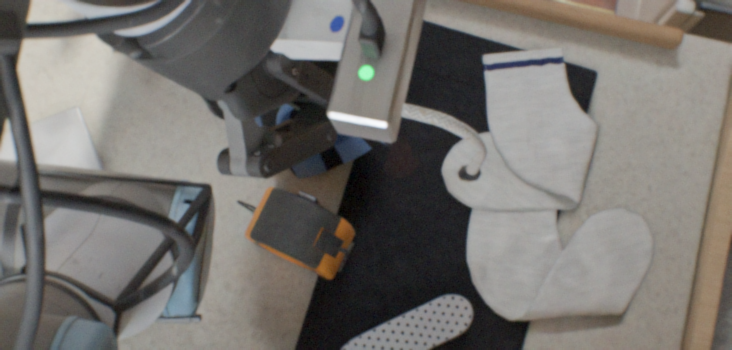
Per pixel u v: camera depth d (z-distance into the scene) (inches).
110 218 26.42
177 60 17.36
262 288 35.96
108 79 37.01
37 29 15.60
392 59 17.19
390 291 35.86
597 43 37.46
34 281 14.83
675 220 36.52
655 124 37.04
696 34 55.19
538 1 36.76
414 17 17.37
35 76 36.99
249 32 17.47
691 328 35.43
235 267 36.06
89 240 25.31
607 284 35.99
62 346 19.34
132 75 37.04
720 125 37.08
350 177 36.44
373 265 35.99
